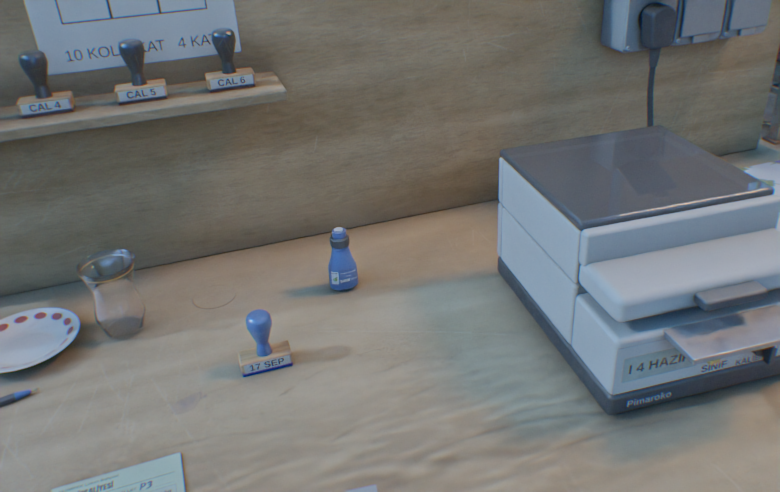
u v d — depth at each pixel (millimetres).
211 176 864
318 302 806
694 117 1061
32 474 598
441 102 916
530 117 970
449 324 757
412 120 915
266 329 679
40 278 854
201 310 804
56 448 624
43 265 848
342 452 603
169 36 775
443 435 615
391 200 960
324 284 839
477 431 617
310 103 861
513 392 658
